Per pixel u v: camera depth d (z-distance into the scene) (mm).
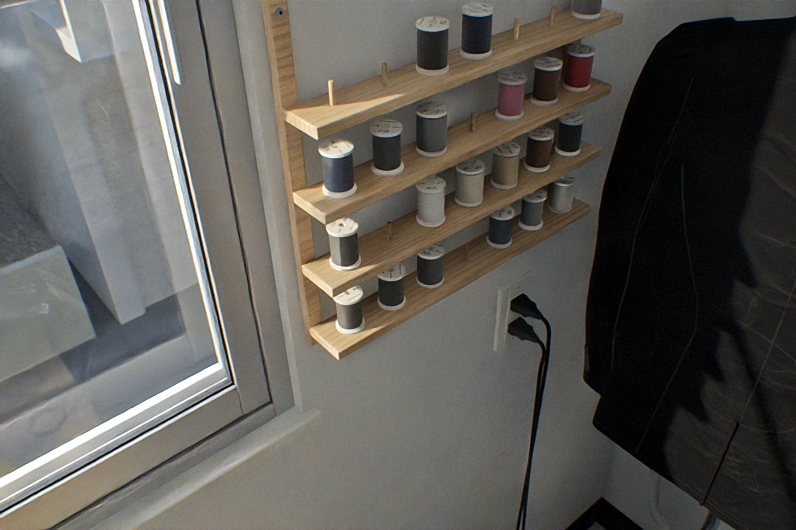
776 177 831
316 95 672
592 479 1789
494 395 1208
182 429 791
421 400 1058
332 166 660
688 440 1124
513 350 1177
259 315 781
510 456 1375
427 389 1054
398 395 1010
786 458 995
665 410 1140
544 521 1695
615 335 1153
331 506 1031
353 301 759
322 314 823
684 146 909
